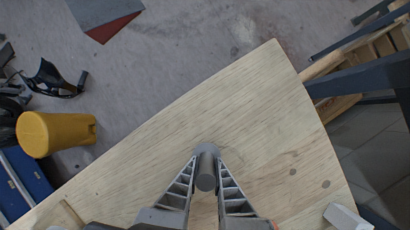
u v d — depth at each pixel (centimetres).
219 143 14.2
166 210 5.5
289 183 14.0
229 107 13.7
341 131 62.0
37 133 61.6
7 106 82.0
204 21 84.0
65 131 73.0
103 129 100.2
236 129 13.9
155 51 89.4
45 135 61.2
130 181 15.8
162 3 84.7
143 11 86.5
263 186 14.4
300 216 14.4
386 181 31.3
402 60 9.4
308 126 13.1
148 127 14.7
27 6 94.0
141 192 15.9
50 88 75.6
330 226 14.2
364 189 33.7
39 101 103.9
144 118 95.8
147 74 91.8
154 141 14.8
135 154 15.3
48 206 18.2
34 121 60.9
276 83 12.9
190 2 83.0
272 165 14.0
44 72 68.4
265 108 13.4
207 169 8.4
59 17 92.6
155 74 91.3
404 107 11.2
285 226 14.7
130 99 95.1
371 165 38.0
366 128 52.1
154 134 14.7
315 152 13.4
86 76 92.7
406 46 53.9
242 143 14.0
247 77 13.2
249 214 5.6
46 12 93.1
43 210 18.5
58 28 93.8
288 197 14.3
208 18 83.5
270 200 14.5
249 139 13.9
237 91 13.4
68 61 96.4
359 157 43.5
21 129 62.6
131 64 92.0
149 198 15.9
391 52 60.5
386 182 31.1
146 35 88.5
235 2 80.4
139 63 91.4
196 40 86.1
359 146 47.3
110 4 79.3
